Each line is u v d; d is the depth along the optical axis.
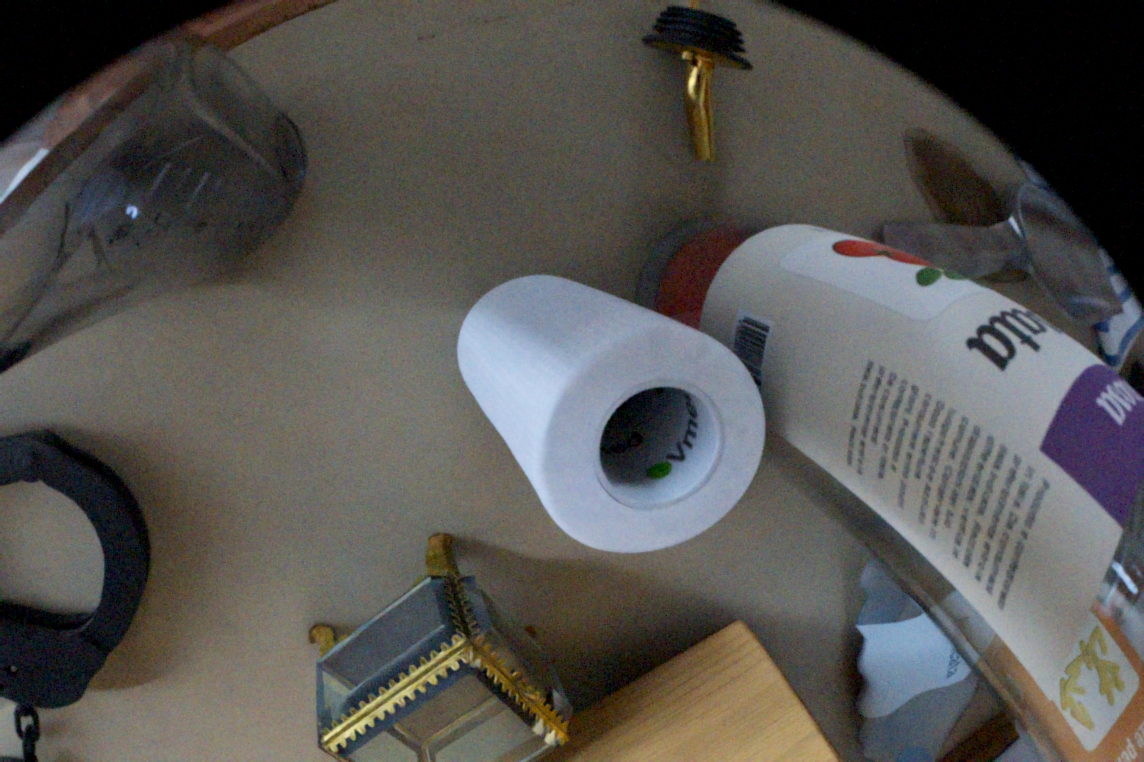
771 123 0.094
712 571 0.218
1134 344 0.118
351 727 0.162
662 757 0.200
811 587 0.235
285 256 0.114
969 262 0.112
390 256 0.122
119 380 0.122
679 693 0.210
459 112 0.092
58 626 0.162
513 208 0.118
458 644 0.154
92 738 0.203
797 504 0.204
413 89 0.083
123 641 0.180
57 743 0.200
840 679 0.286
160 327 0.117
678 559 0.211
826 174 0.108
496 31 0.067
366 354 0.140
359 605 0.196
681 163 0.109
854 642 0.268
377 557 0.185
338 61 0.069
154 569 0.166
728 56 0.058
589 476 0.099
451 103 0.089
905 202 0.110
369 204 0.109
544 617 0.217
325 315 0.129
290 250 0.113
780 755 0.178
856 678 0.289
